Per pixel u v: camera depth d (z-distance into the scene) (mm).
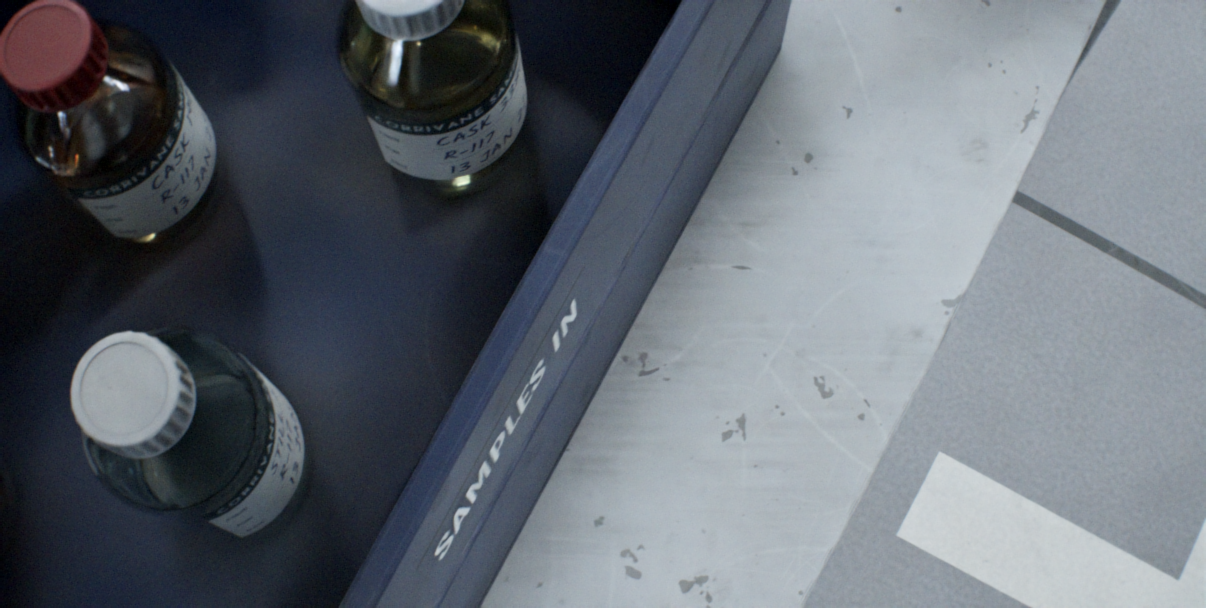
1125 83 785
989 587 702
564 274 349
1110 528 710
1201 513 712
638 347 514
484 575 458
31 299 510
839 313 517
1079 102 781
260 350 504
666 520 495
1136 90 784
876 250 525
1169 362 737
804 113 541
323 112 532
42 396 499
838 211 529
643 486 499
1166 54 791
